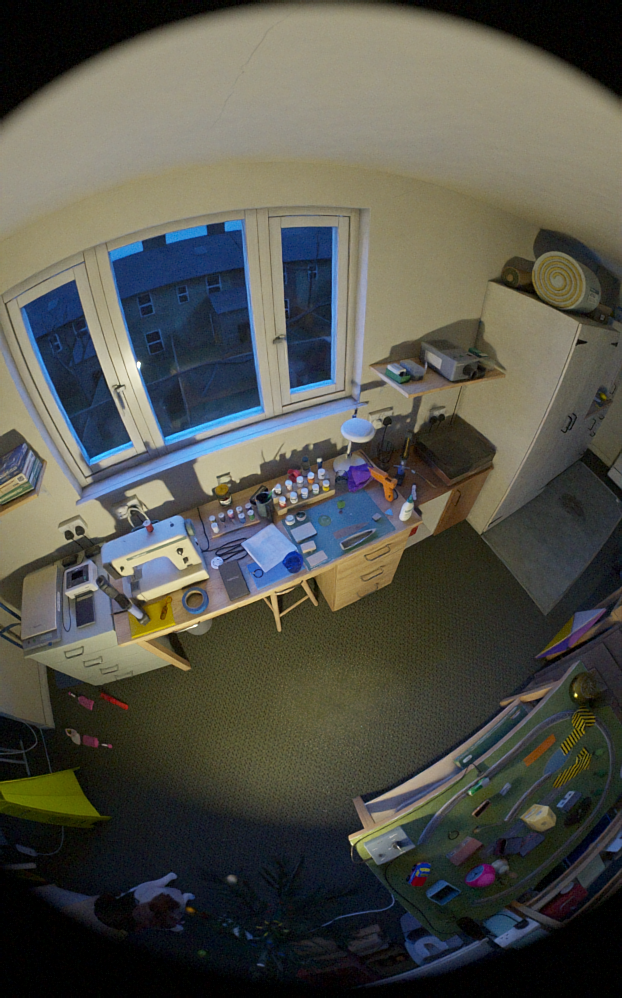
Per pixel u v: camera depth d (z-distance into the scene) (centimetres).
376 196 84.7
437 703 147.7
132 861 59.2
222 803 105.3
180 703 145.3
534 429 152.0
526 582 196.9
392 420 183.9
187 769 117.3
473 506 225.0
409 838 53.7
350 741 135.6
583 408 169.8
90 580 113.0
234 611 189.1
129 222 58.6
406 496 172.2
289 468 172.0
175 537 105.7
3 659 100.8
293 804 108.7
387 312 129.5
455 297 137.4
